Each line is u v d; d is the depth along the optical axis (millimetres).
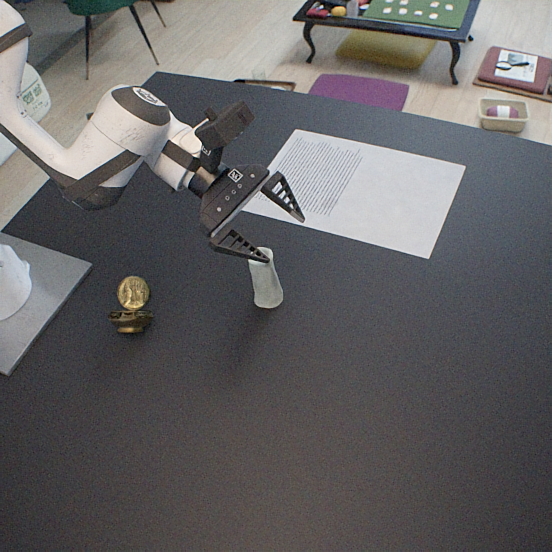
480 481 936
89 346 1192
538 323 1109
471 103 3017
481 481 935
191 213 1397
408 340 1122
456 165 1404
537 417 991
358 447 1001
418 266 1228
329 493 956
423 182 1379
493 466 948
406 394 1053
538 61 3137
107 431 1069
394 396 1053
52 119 3357
